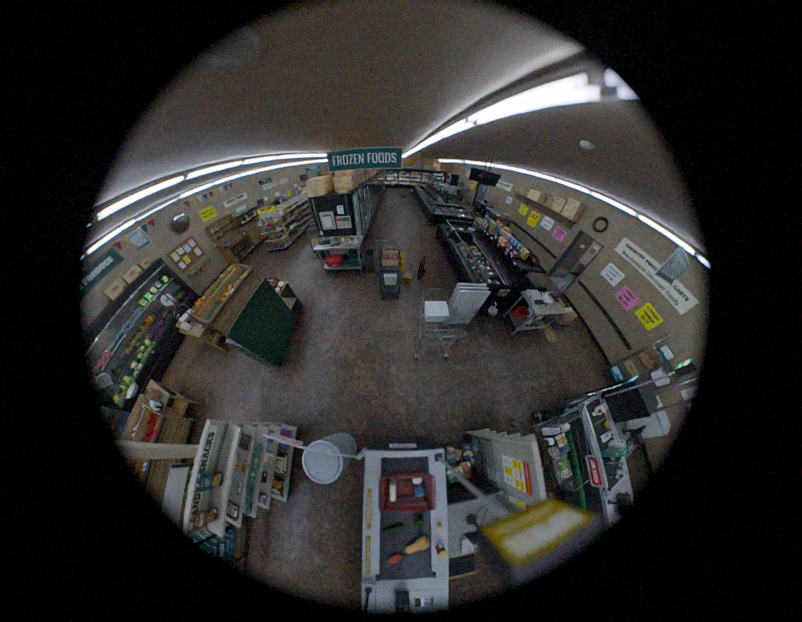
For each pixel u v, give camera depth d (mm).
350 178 2864
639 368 1179
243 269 3122
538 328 2705
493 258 3201
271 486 873
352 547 647
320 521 846
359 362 2500
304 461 998
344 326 2975
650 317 1095
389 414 1956
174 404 1105
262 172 5171
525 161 2151
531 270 2291
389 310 3270
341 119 1085
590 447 726
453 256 4051
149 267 1367
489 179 3654
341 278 3945
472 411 1937
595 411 955
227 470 554
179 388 1516
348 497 1133
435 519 629
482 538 149
